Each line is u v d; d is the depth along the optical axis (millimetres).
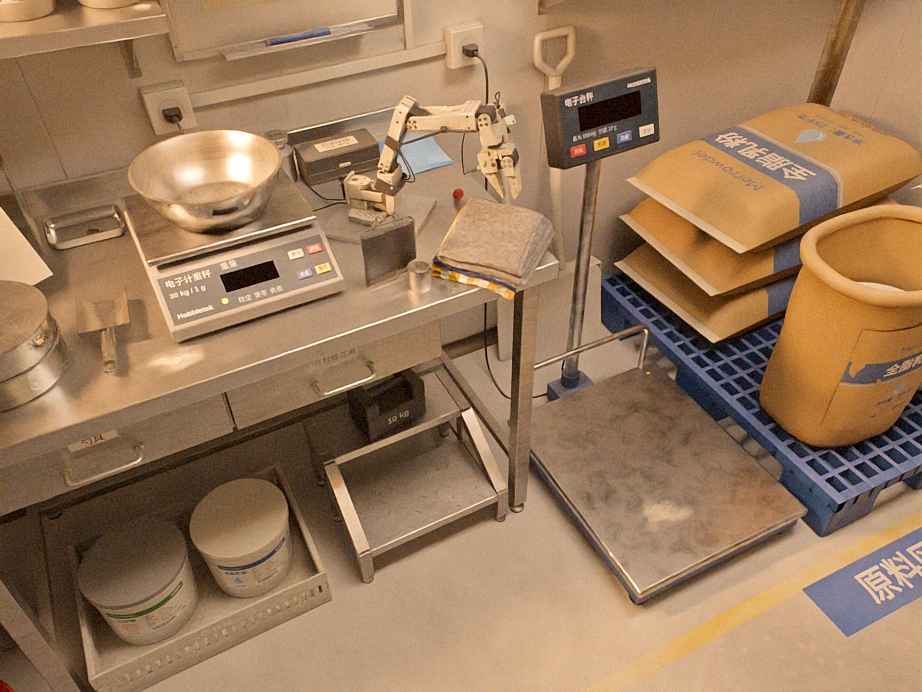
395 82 1880
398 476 2008
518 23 1942
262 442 2260
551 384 2311
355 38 1774
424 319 1444
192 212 1339
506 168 1442
